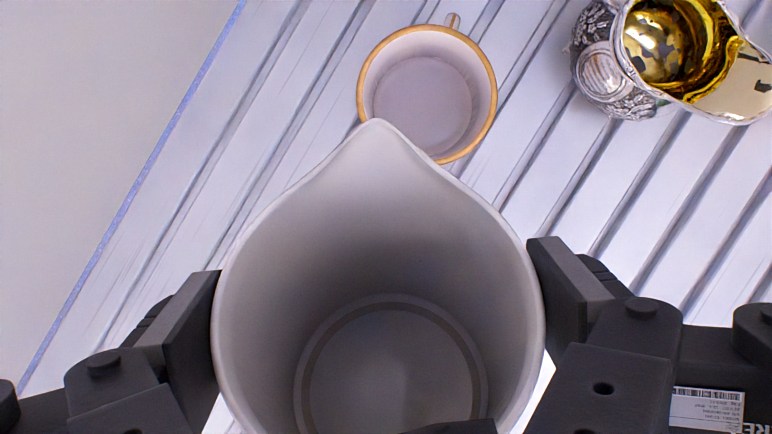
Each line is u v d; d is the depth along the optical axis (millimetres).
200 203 451
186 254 453
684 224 447
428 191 144
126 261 454
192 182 452
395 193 149
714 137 442
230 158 448
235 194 450
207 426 462
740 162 443
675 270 449
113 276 455
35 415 90
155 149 1211
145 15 331
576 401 65
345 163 143
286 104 445
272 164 460
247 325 143
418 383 225
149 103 398
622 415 62
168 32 367
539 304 121
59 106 304
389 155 145
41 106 290
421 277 207
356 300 235
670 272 449
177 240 453
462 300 201
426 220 157
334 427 219
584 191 446
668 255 448
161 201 451
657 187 445
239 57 443
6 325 387
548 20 450
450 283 196
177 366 102
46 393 96
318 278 187
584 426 61
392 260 196
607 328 89
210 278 128
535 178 446
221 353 119
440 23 439
